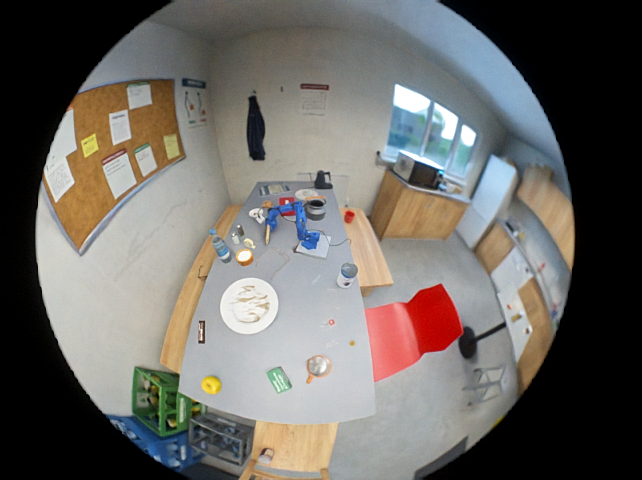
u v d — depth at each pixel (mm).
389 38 424
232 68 815
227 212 1598
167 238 890
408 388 635
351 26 401
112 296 320
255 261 775
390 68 772
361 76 924
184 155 945
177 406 263
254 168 1748
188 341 423
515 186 684
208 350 419
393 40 433
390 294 1369
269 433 285
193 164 1117
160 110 493
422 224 1692
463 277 1404
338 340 498
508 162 662
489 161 1047
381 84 951
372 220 2204
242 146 1531
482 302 1030
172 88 478
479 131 904
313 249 825
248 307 583
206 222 1477
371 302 1320
